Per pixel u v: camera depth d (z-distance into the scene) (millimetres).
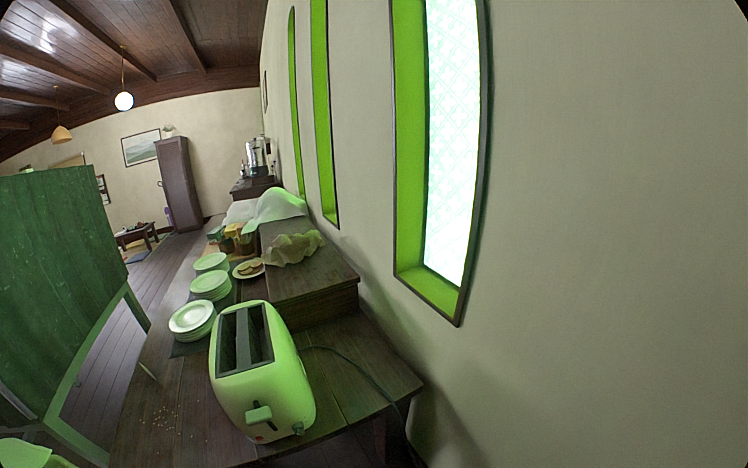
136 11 895
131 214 3047
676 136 66
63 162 1832
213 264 775
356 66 422
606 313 140
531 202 197
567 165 154
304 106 869
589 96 116
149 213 3267
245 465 252
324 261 671
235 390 241
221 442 274
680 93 52
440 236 443
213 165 3705
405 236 454
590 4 76
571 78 123
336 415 360
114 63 1460
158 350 444
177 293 705
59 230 363
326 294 571
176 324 482
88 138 2057
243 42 2427
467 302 312
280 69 1297
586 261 155
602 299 143
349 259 753
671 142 71
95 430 455
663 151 78
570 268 171
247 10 1682
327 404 382
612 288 134
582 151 138
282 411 275
